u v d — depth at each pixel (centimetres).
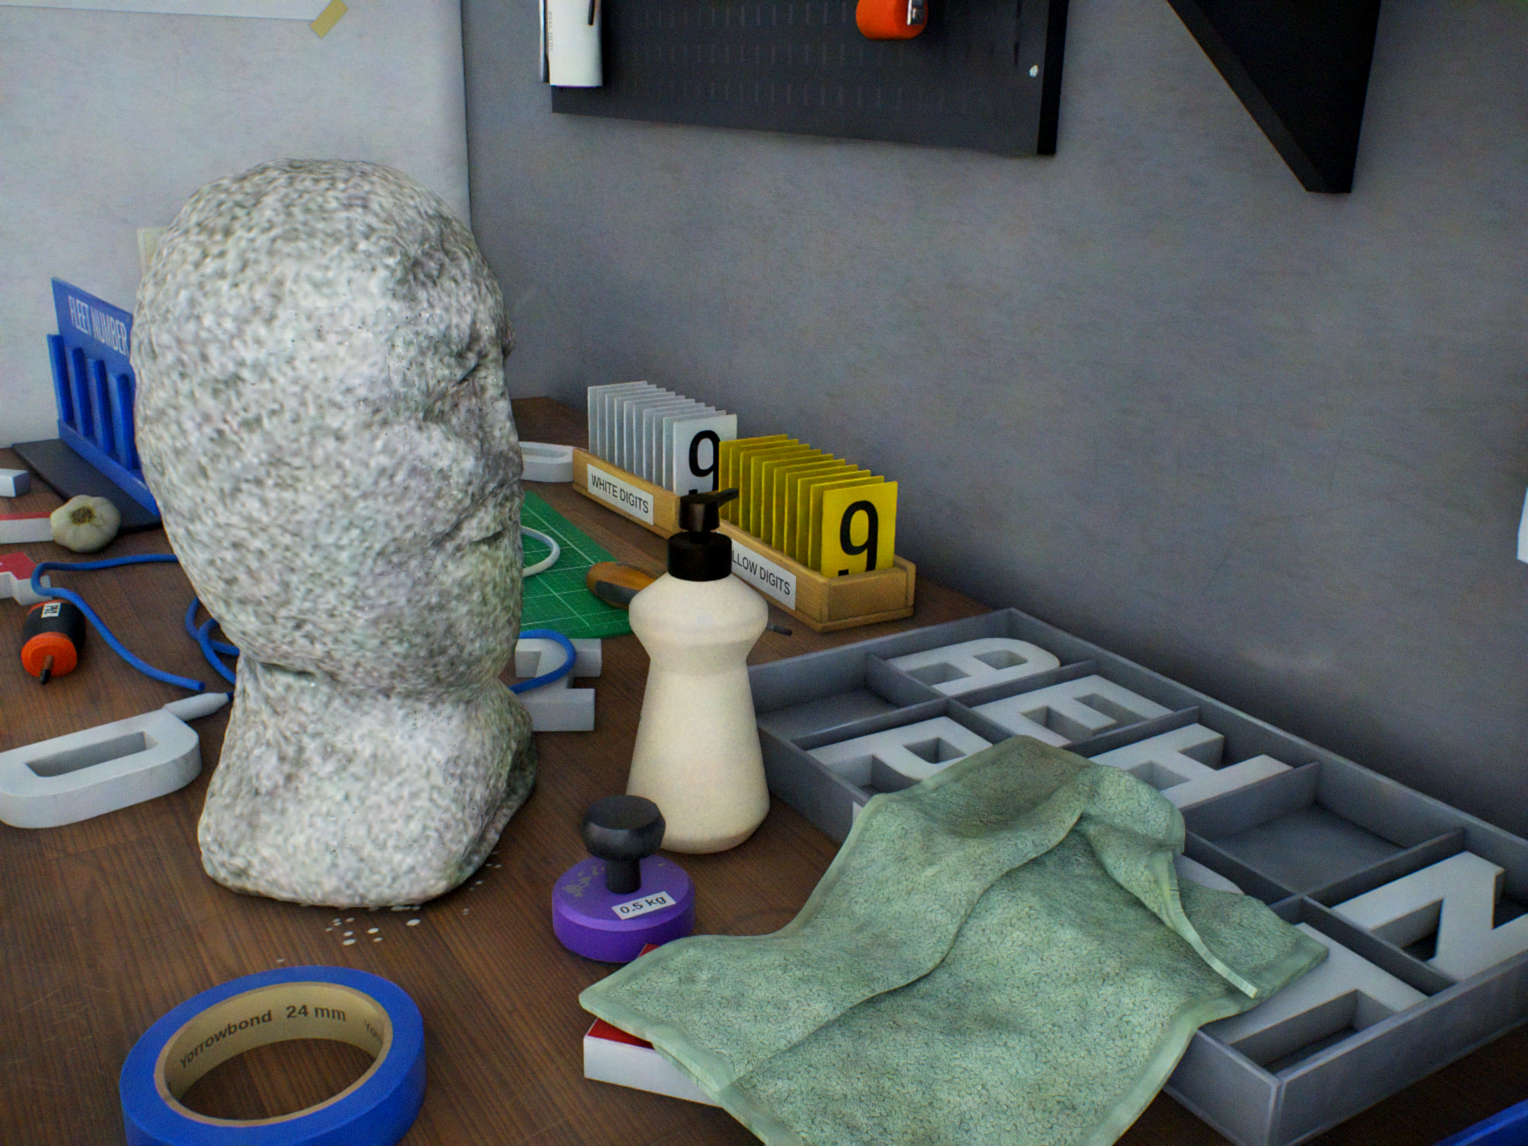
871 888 64.3
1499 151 69.5
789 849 72.0
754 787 71.3
